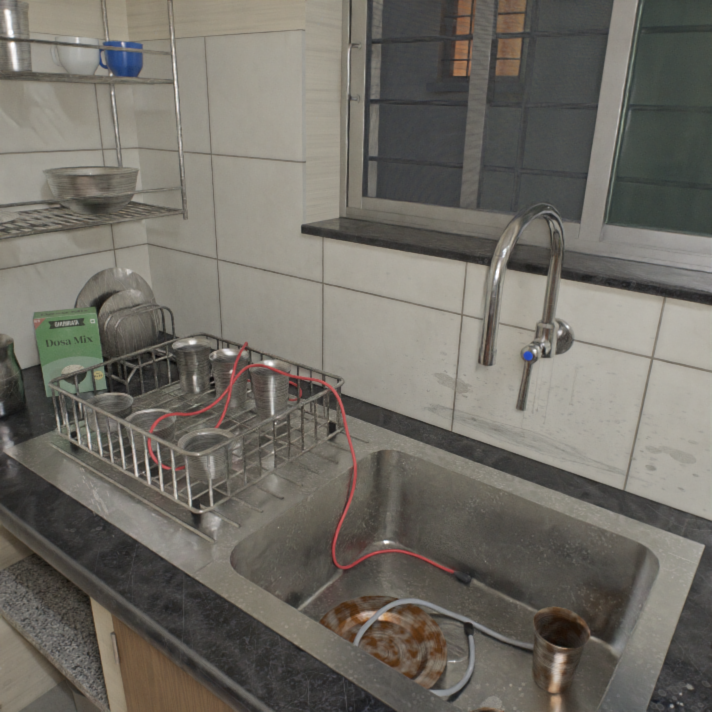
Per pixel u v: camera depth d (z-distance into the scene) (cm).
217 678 62.8
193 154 131.7
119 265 145.6
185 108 129.2
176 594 73.0
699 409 85.5
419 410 114.9
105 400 107.4
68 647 115.6
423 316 108.5
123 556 78.9
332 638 67.2
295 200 118.4
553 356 91.1
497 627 92.4
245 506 89.0
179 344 118.2
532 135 100.7
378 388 119.3
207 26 120.5
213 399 121.1
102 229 140.0
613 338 89.9
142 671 79.0
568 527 89.4
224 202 130.2
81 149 131.6
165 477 95.4
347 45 114.7
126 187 121.2
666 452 89.9
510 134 102.7
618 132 92.9
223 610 70.9
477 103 106.2
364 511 105.4
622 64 89.2
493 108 103.1
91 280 128.3
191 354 113.6
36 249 129.1
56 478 94.3
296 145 114.5
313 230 116.5
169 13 116.2
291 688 61.6
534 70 97.5
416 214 116.7
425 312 108.0
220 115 123.8
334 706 59.8
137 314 127.2
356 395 123.3
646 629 69.3
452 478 99.5
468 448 106.6
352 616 92.6
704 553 82.1
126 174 119.8
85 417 95.4
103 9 127.1
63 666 111.7
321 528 96.1
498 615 94.7
